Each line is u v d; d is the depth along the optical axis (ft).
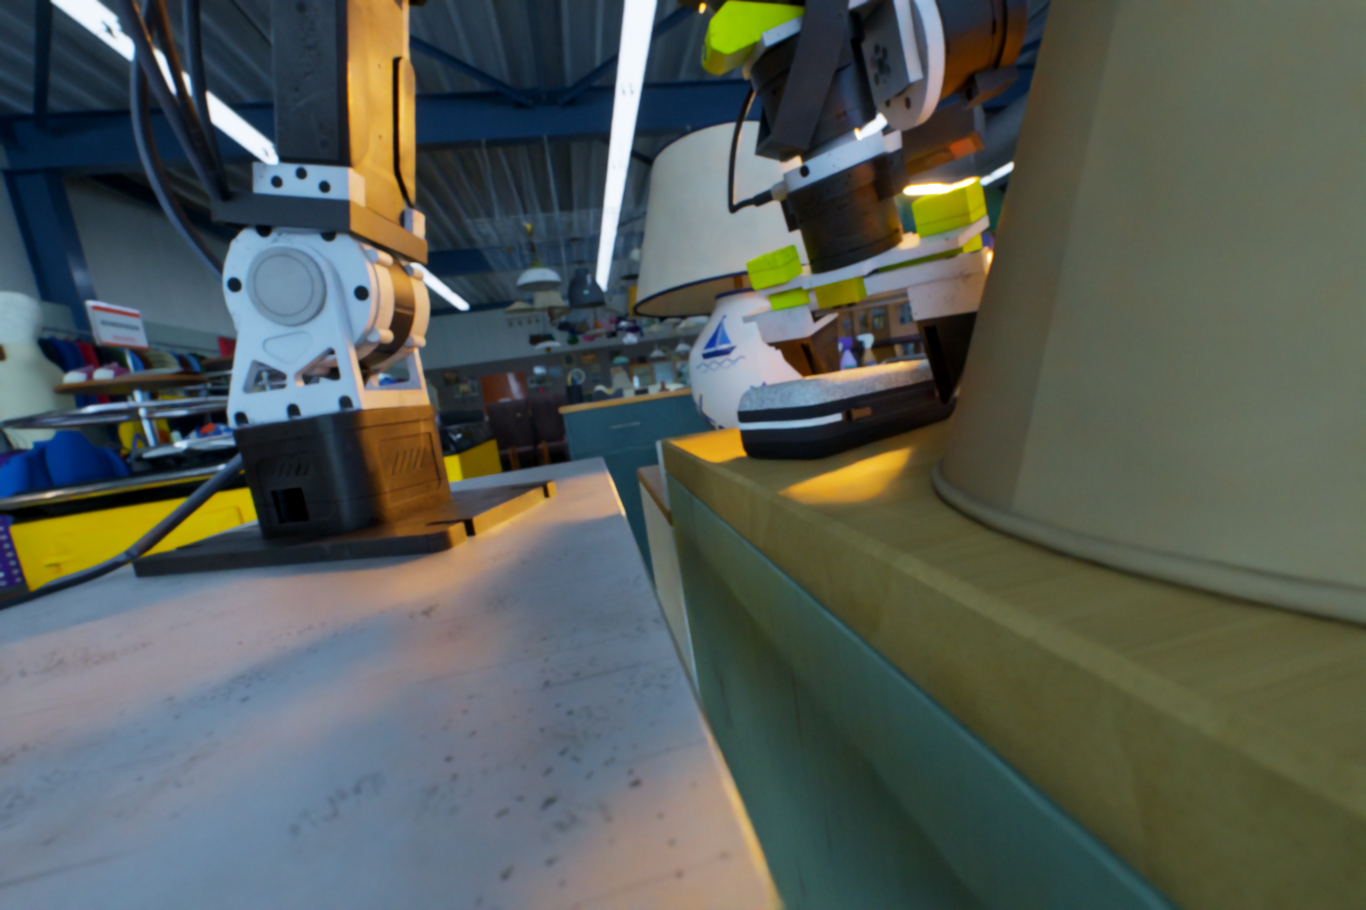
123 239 18.752
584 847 0.242
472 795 0.286
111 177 18.208
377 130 0.995
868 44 0.983
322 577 0.789
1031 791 0.323
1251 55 0.307
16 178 15.245
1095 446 0.370
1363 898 0.175
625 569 0.622
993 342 0.506
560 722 0.341
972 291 0.913
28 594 0.915
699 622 1.590
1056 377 0.409
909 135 1.223
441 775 0.306
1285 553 0.277
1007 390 0.466
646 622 0.470
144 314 19.102
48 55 12.255
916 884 0.489
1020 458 0.436
